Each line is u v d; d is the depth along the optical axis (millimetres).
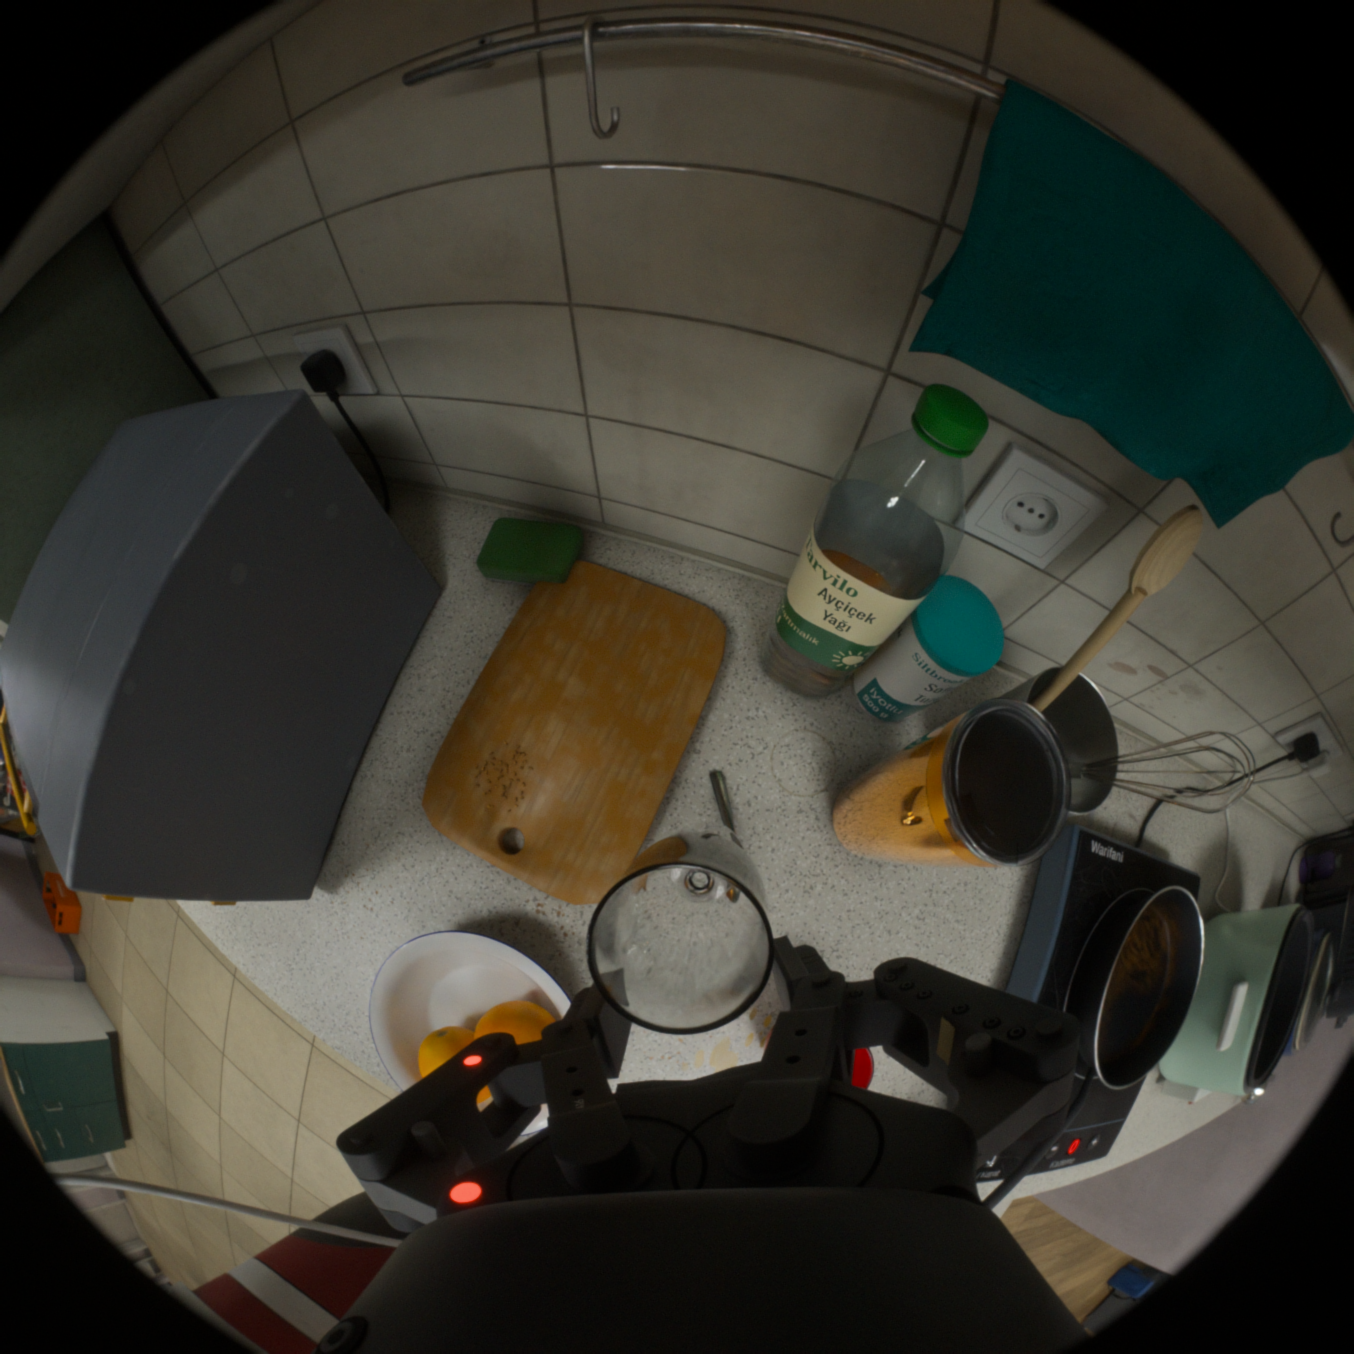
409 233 194
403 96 89
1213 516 120
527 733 388
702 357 257
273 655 252
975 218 91
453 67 64
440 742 401
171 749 178
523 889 359
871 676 376
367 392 350
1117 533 221
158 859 168
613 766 379
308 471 231
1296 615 134
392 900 351
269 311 259
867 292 178
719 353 250
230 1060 874
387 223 185
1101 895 284
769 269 187
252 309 254
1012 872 353
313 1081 907
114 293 141
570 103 109
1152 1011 225
